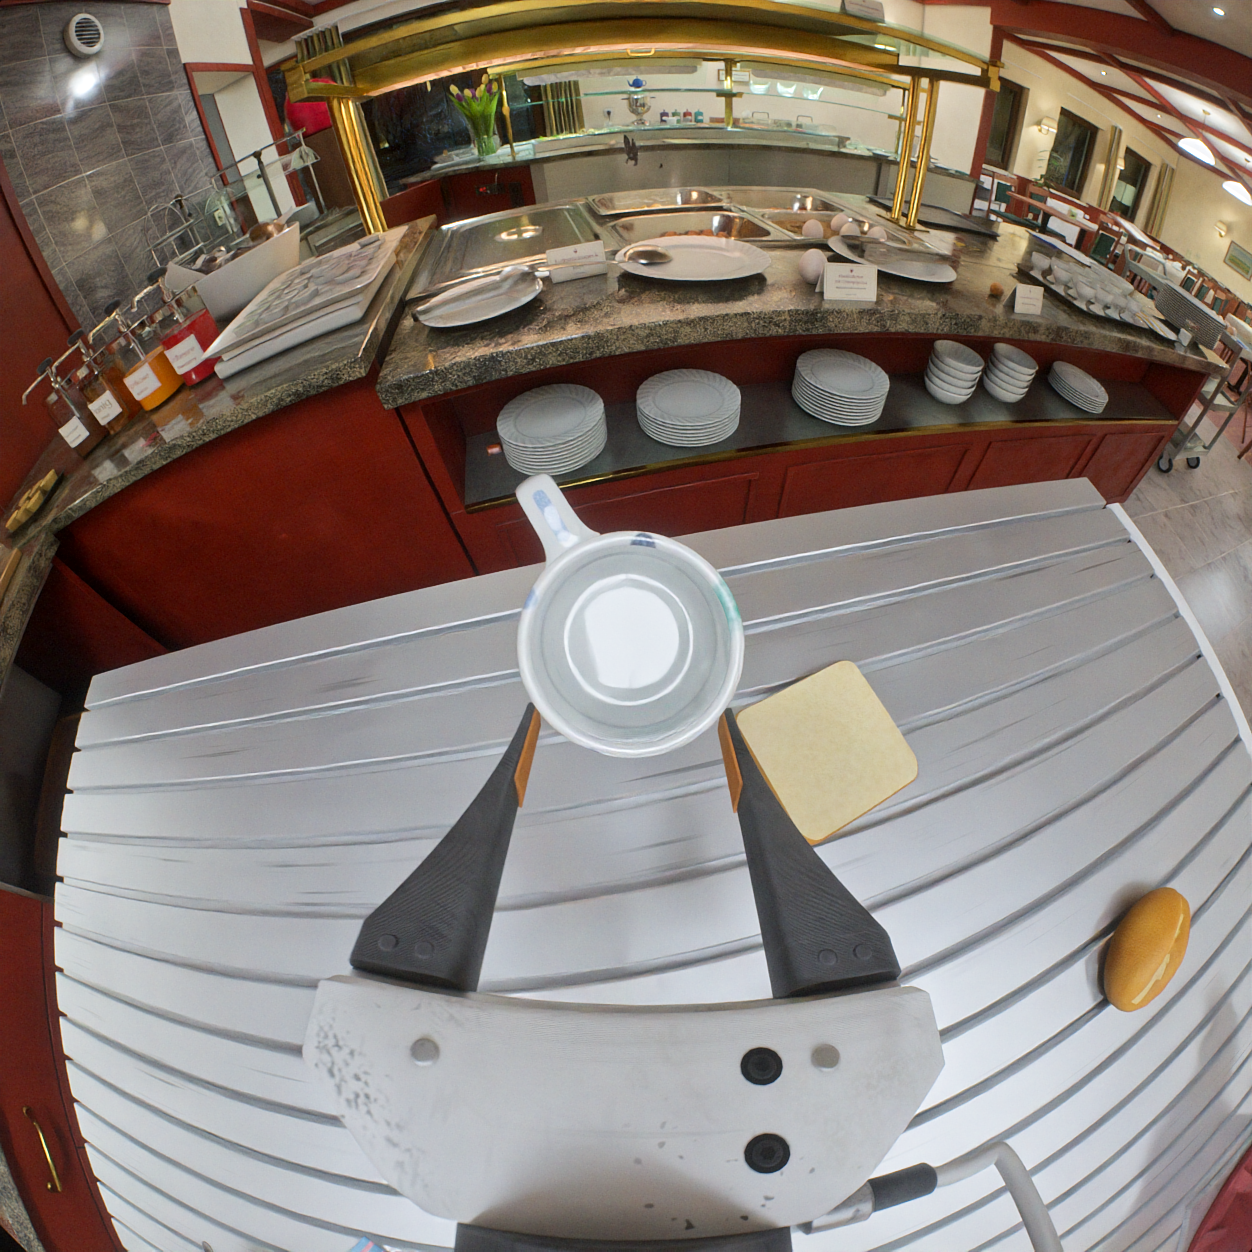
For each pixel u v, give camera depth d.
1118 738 0.281
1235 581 1.225
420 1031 0.068
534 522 0.172
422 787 0.311
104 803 0.292
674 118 2.927
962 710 0.326
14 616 0.354
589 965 0.246
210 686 0.362
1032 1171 0.117
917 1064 0.061
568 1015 0.076
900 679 0.332
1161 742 0.281
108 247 0.765
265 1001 0.219
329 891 0.269
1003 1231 0.090
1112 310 0.681
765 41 0.583
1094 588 0.360
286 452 0.606
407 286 0.725
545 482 0.174
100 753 0.321
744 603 0.376
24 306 0.486
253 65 1.150
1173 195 3.009
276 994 0.223
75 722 0.598
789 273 0.653
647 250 0.649
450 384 0.561
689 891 0.268
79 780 0.303
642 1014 0.078
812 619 0.378
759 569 0.403
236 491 0.624
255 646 0.383
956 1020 0.201
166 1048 0.176
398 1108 0.053
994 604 0.360
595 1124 0.056
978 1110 0.160
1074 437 0.951
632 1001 0.233
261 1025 0.208
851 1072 0.062
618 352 0.582
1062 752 0.285
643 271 0.622
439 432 0.714
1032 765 0.284
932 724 0.323
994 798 0.276
